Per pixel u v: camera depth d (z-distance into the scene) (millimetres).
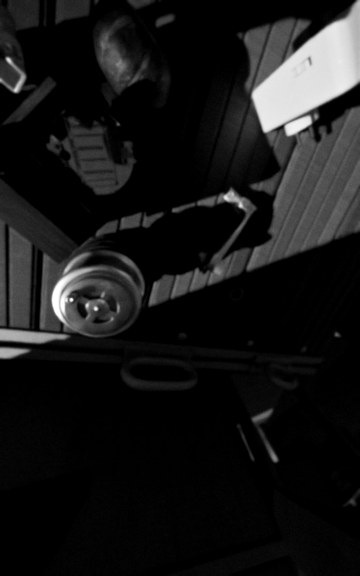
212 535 322
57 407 429
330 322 450
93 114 192
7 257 253
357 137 299
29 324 291
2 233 241
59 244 141
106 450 384
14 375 465
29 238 136
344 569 57
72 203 209
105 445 391
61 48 194
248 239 321
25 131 195
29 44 189
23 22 183
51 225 135
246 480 408
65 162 198
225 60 227
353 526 61
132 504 327
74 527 288
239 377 742
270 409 876
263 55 235
